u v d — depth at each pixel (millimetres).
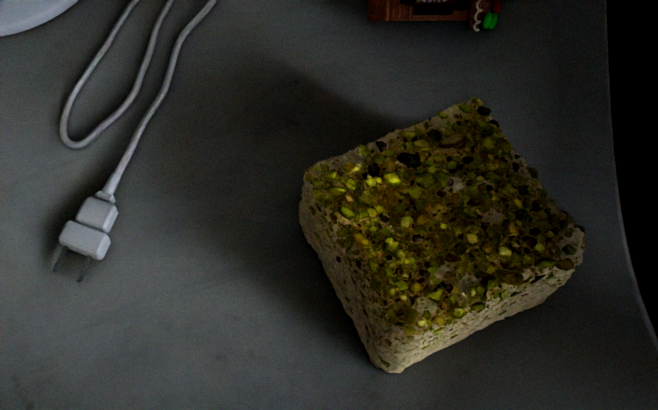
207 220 385
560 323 285
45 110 484
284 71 443
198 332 343
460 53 409
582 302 289
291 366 317
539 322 287
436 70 406
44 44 535
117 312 363
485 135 294
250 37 473
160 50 491
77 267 389
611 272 294
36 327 372
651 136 592
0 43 553
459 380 282
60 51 524
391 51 427
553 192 326
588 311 286
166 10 512
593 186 322
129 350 347
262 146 408
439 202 278
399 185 293
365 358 307
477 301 248
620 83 596
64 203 423
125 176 423
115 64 495
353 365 307
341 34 450
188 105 447
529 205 263
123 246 390
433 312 250
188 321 348
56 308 376
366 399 293
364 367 304
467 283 252
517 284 241
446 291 254
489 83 387
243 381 319
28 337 369
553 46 387
